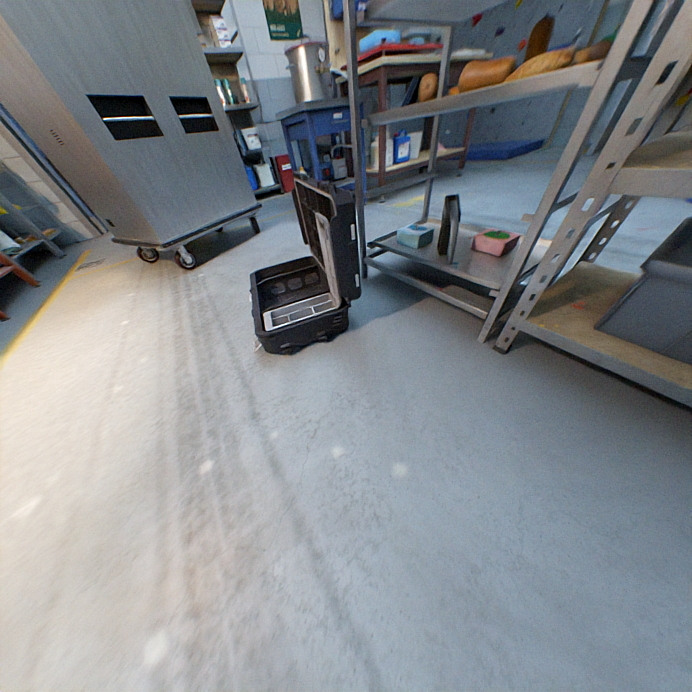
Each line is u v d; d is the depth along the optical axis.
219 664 0.327
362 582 0.368
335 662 0.315
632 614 0.312
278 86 2.955
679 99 4.953
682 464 0.424
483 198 1.824
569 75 0.364
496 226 1.370
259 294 0.947
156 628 0.360
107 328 1.082
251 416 0.623
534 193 1.745
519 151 2.947
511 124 3.395
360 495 0.455
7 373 0.920
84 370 0.869
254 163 3.245
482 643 0.311
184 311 1.105
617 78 0.311
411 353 0.714
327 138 3.614
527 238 0.476
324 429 0.567
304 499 0.463
